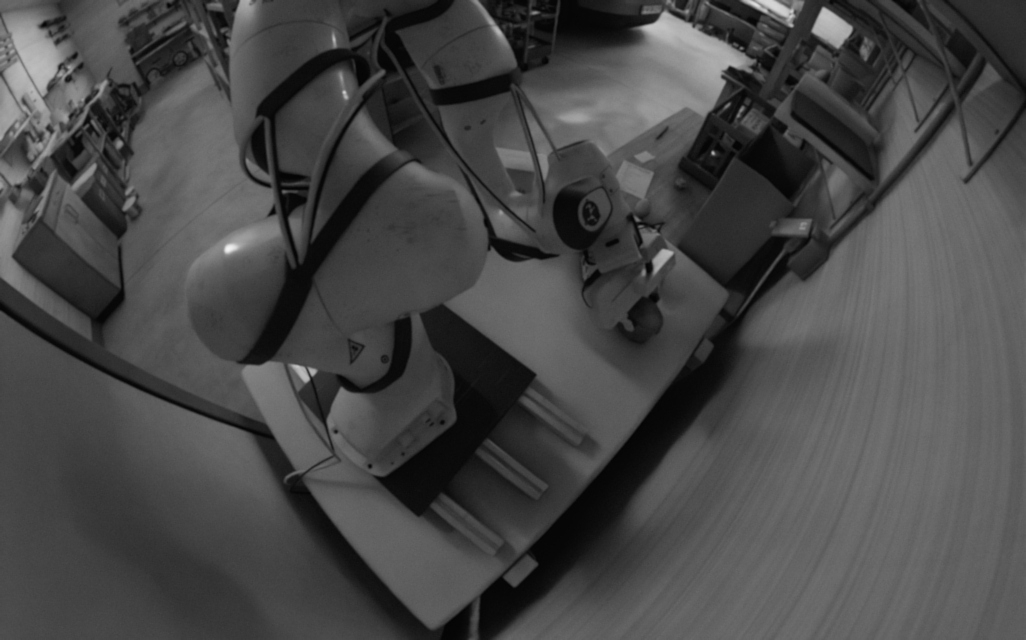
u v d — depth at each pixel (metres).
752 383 0.493
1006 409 0.056
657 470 0.594
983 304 0.099
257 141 0.193
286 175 0.269
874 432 0.175
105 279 1.389
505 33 2.707
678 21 4.164
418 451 0.516
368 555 0.474
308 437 0.550
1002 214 0.082
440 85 0.348
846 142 0.414
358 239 0.213
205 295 0.196
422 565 0.474
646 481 0.597
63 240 0.995
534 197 0.449
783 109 0.442
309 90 0.192
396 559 0.476
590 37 3.254
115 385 0.258
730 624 0.169
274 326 0.210
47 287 0.993
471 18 0.298
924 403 0.134
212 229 1.836
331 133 0.192
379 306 0.238
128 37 2.331
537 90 2.541
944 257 0.164
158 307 1.579
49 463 0.113
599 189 0.433
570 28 3.363
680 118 1.203
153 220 1.895
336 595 0.388
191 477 0.306
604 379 0.618
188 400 0.413
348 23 0.263
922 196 0.232
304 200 0.236
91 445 0.175
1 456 0.064
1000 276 0.083
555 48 3.005
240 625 0.201
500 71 0.337
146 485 0.223
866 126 0.427
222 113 2.519
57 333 0.184
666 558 0.326
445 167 2.061
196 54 3.546
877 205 0.369
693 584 0.248
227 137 2.304
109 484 0.173
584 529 0.660
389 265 0.222
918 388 0.147
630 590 0.326
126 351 1.441
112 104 3.006
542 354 0.635
